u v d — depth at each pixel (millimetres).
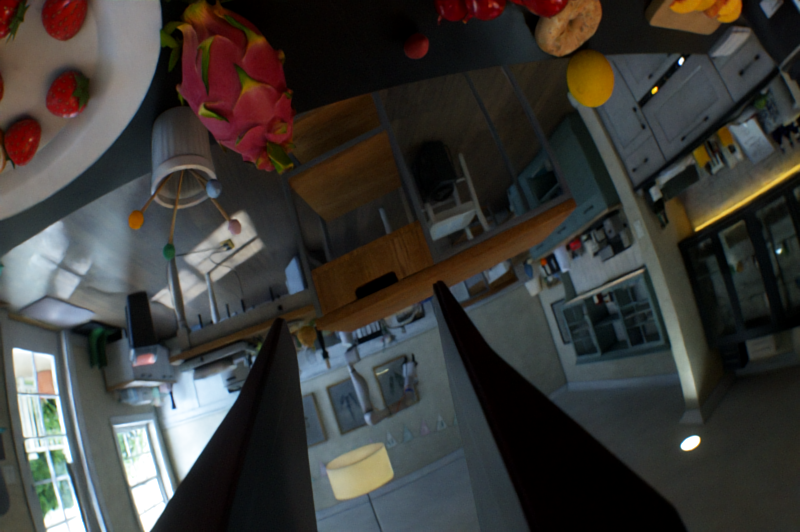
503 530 55
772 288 1412
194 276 2934
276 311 2197
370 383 4482
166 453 3832
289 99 232
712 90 1429
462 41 350
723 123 1430
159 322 3560
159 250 2278
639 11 372
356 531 3226
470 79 1858
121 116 218
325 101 359
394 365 4568
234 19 196
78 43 160
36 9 120
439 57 362
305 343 2501
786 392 1256
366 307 1237
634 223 2334
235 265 3122
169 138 259
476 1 239
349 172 1487
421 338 4712
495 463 55
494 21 335
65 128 204
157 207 1858
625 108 2175
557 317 4688
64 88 164
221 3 209
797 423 975
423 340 4708
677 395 2480
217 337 2103
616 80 2163
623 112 2206
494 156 3298
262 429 69
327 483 4071
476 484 77
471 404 68
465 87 2117
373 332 4568
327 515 3905
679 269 2186
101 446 2568
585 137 2965
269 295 4383
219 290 3501
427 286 1355
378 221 3639
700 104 1547
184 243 2368
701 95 1519
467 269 1393
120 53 177
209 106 204
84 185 279
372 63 335
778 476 850
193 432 4000
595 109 2462
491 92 2269
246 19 212
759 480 955
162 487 3519
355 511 3811
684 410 2177
